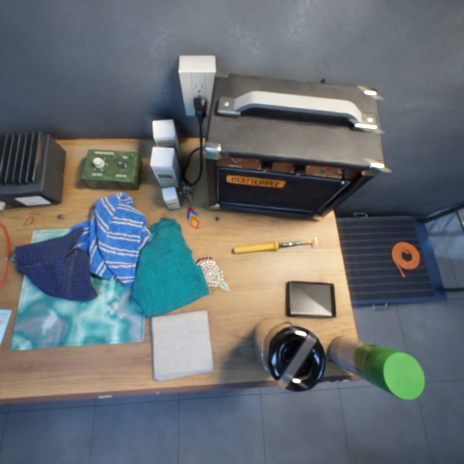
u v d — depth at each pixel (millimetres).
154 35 450
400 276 1298
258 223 659
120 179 621
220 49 480
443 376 1291
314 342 398
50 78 523
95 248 585
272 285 611
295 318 590
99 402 1192
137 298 563
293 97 397
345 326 589
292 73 539
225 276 613
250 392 1232
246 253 633
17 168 577
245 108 403
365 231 1364
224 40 464
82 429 1157
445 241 1521
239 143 404
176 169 632
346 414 1220
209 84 503
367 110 436
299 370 386
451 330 1363
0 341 548
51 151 624
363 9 425
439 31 467
